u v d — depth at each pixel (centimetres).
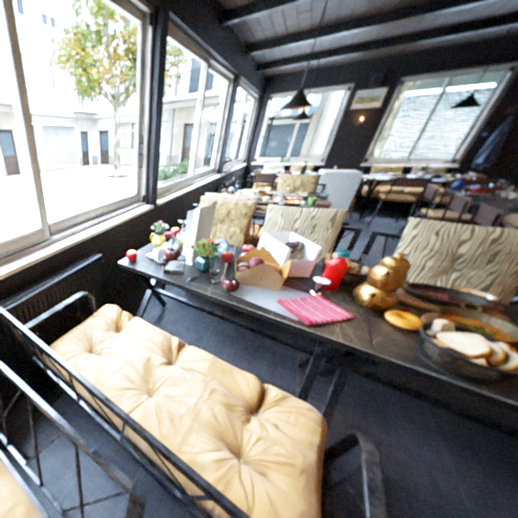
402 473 109.7
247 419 92.0
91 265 164.6
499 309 98.0
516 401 66.8
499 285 131.7
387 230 382.7
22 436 129.9
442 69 399.0
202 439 82.7
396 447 118.8
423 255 147.3
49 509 103.3
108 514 101.2
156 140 215.9
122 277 233.8
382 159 481.5
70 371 74.2
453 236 140.1
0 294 127.1
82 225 177.4
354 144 492.2
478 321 89.9
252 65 410.4
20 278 134.9
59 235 159.4
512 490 103.1
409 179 359.1
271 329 195.1
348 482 107.6
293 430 85.8
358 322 97.1
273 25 288.6
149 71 189.8
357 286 108.9
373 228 393.1
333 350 106.1
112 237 200.2
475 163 410.8
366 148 484.4
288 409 91.5
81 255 173.4
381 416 132.1
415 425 127.4
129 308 227.1
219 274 135.9
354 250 321.6
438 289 109.0
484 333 84.5
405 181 362.4
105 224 188.5
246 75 396.9
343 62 447.7
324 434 85.0
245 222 213.9
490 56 370.1
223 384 103.5
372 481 60.8
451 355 72.2
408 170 462.8
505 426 93.4
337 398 119.2
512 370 67.7
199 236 142.2
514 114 372.4
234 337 188.8
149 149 219.4
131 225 220.6
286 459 76.4
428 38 324.8
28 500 73.2
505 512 97.3
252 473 74.6
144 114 205.4
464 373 72.3
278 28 296.4
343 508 100.2
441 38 321.7
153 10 173.3
